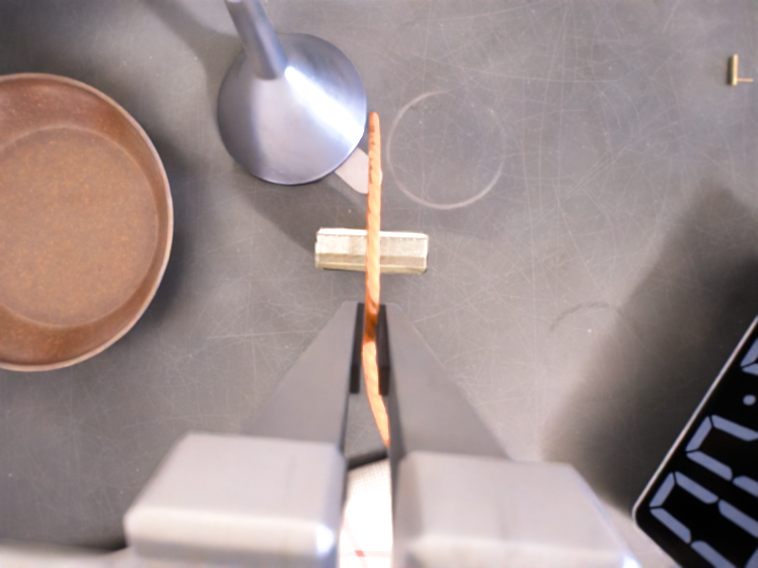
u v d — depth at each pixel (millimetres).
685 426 197
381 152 205
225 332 209
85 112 201
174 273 211
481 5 202
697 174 196
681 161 197
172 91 211
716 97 196
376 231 94
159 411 211
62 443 214
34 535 215
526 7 201
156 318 211
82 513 214
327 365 64
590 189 199
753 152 195
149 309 212
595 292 199
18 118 205
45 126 209
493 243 202
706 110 196
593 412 199
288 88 162
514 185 201
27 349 199
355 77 197
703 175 196
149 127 212
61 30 214
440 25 203
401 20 204
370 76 205
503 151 201
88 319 209
